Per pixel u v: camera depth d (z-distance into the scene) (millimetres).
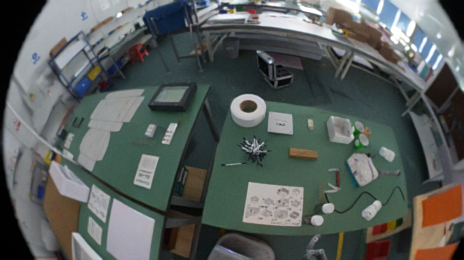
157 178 510
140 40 2944
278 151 561
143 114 689
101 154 562
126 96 791
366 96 1858
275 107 674
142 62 2640
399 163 486
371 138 575
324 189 474
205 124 1589
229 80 1970
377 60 1375
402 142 1378
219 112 1669
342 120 582
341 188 468
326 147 561
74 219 331
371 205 382
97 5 890
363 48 1453
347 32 1458
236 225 428
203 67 2195
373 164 504
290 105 680
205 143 1469
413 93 1606
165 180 507
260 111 594
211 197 478
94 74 1683
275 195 476
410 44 3370
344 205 433
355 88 1945
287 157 547
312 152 527
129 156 560
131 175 513
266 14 1990
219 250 561
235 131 611
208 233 1035
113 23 1704
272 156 551
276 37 2449
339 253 845
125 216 416
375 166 498
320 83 1949
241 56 2338
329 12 3169
